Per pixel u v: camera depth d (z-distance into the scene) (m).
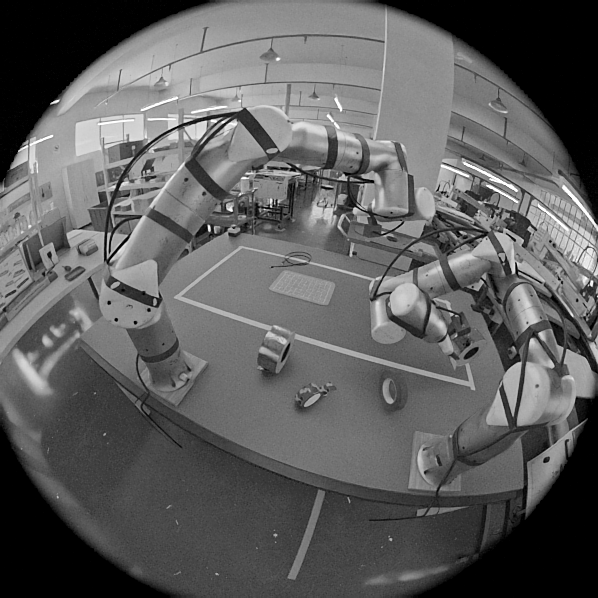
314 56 3.011
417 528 0.727
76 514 0.445
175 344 0.559
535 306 0.312
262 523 0.803
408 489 0.419
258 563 0.604
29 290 0.686
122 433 1.042
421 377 0.724
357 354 0.798
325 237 3.853
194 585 0.396
